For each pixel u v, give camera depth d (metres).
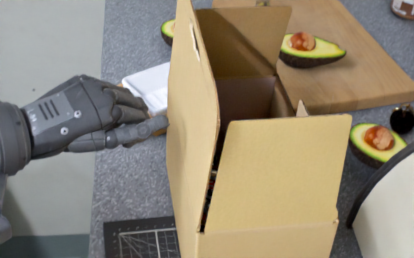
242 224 0.549
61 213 1.695
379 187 0.678
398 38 1.064
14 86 1.417
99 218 0.729
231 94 0.743
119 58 0.980
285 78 0.922
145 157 0.811
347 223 0.729
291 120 0.497
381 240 0.654
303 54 0.911
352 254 0.706
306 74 0.932
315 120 0.500
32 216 1.694
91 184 1.634
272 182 0.528
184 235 0.641
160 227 0.719
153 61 0.978
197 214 0.543
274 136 0.502
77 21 1.323
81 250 1.796
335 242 0.718
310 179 0.533
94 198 0.753
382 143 0.788
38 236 1.743
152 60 0.980
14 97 1.436
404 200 0.639
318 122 0.502
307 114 0.634
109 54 0.987
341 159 0.527
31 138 0.530
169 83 0.700
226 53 0.689
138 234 0.709
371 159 0.784
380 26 1.092
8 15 1.301
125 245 0.696
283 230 0.561
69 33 1.340
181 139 0.621
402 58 1.018
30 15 1.305
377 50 0.991
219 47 0.679
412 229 0.615
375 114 0.903
